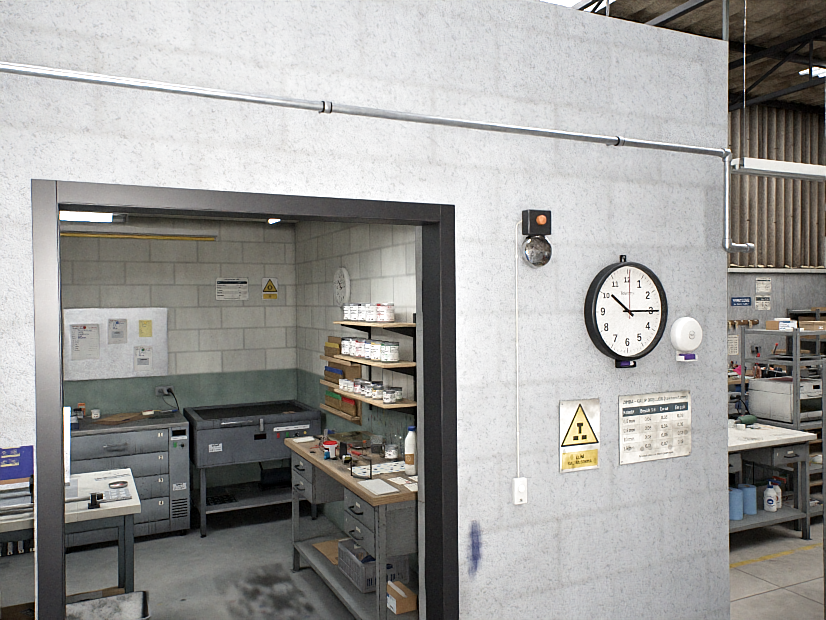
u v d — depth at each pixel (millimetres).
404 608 3607
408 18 1771
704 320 2246
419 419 2000
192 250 6154
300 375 6470
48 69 1368
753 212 9397
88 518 3186
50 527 1429
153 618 4024
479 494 1880
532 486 1957
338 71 1690
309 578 4559
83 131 1448
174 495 5365
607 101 2059
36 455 1416
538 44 1948
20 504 3123
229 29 1576
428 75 1798
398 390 4207
